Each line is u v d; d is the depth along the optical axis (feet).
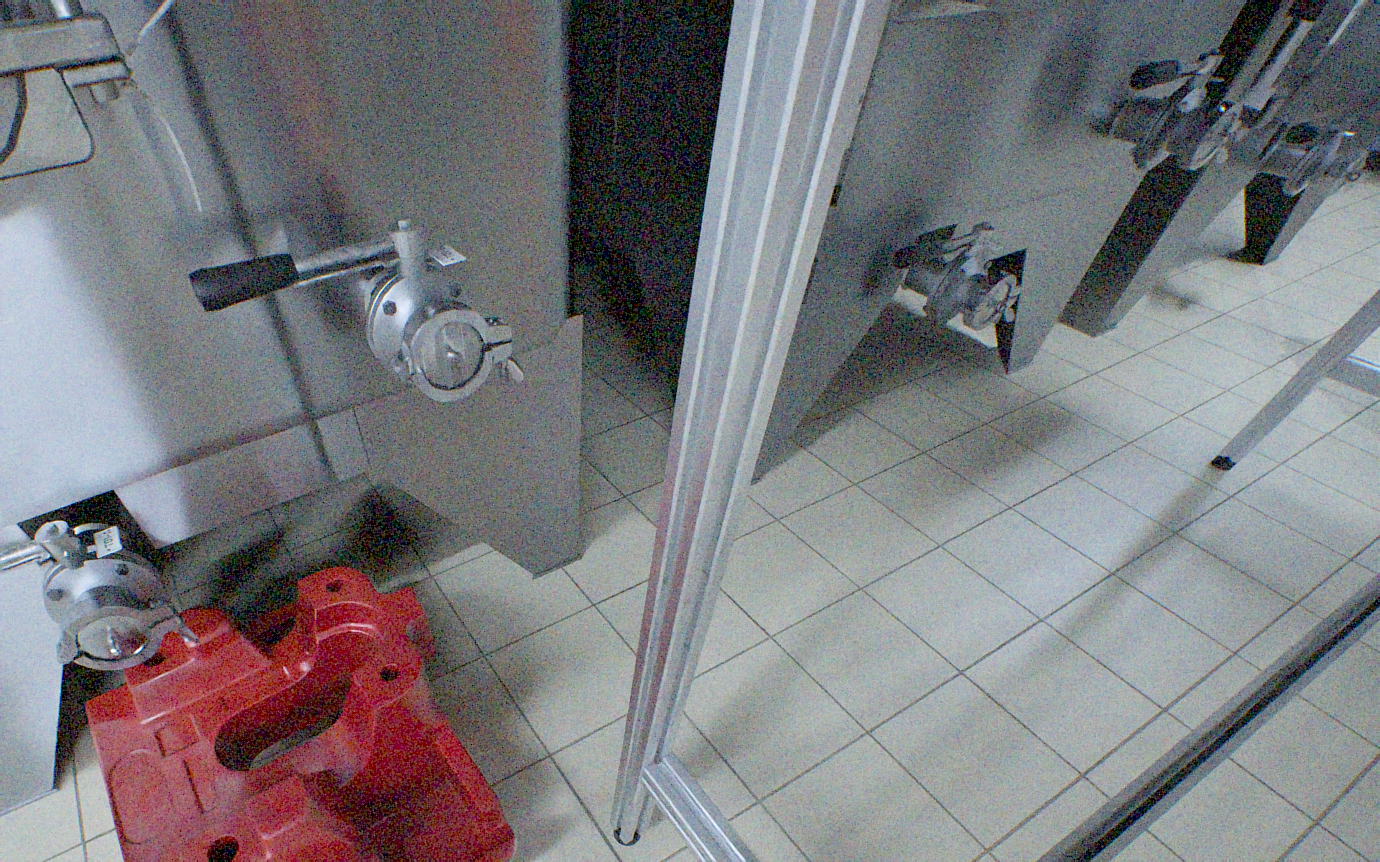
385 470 2.242
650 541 3.249
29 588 1.880
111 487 1.785
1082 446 3.630
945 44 2.069
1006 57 2.232
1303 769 2.354
